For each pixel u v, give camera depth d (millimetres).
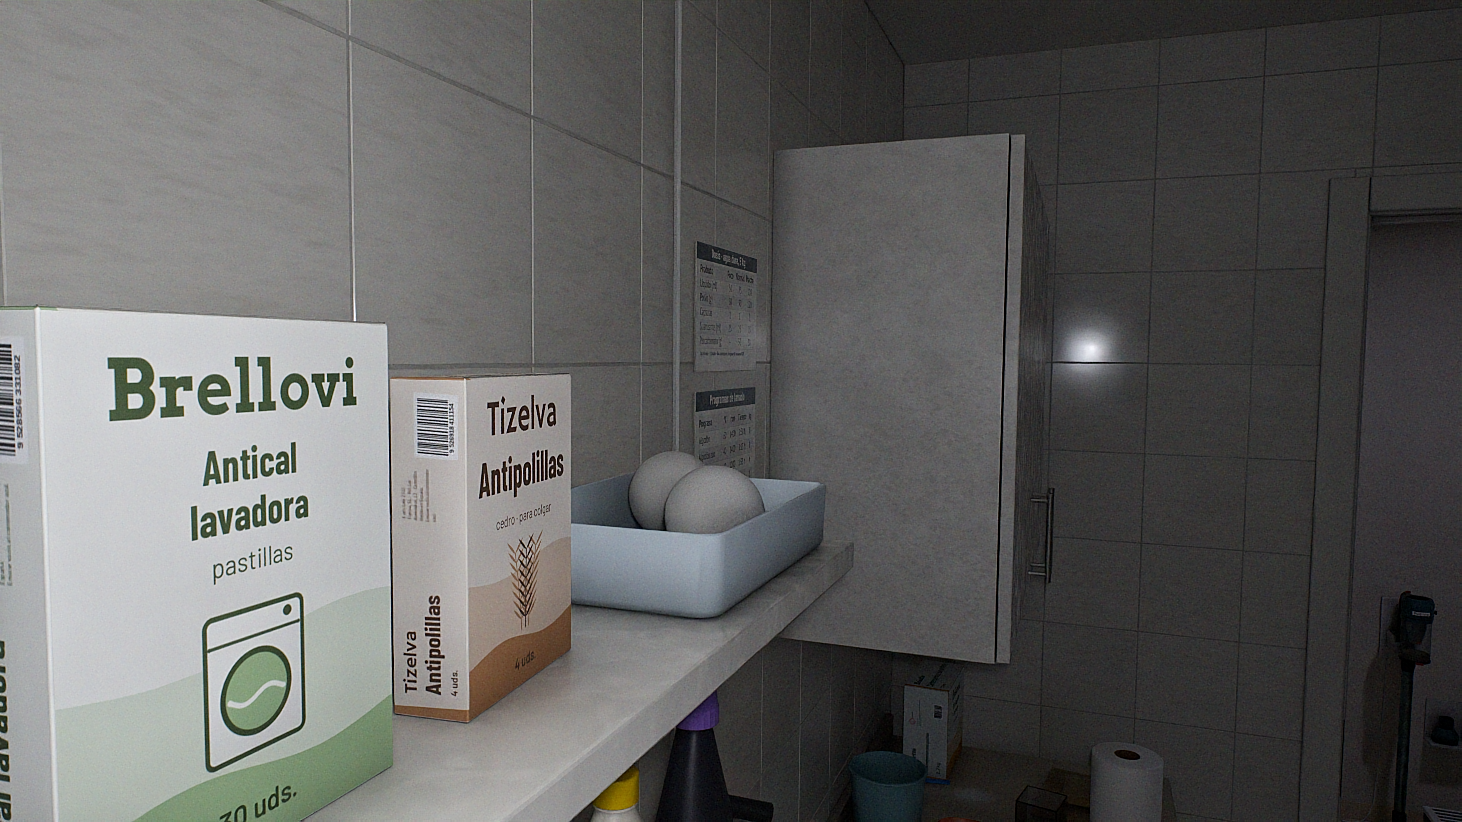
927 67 2186
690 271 1058
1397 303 3541
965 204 1227
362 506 318
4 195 387
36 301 400
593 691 414
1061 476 2127
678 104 978
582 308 833
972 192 1223
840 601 1319
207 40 473
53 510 221
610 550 540
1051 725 2165
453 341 665
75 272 415
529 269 752
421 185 628
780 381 1333
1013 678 2191
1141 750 1631
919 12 1869
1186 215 2005
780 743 1442
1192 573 2040
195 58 467
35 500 219
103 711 234
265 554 280
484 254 696
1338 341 1905
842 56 1664
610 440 891
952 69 2165
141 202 443
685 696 438
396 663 384
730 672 494
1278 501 1972
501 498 398
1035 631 2167
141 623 243
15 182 391
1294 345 1946
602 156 859
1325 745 1953
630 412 928
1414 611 3367
